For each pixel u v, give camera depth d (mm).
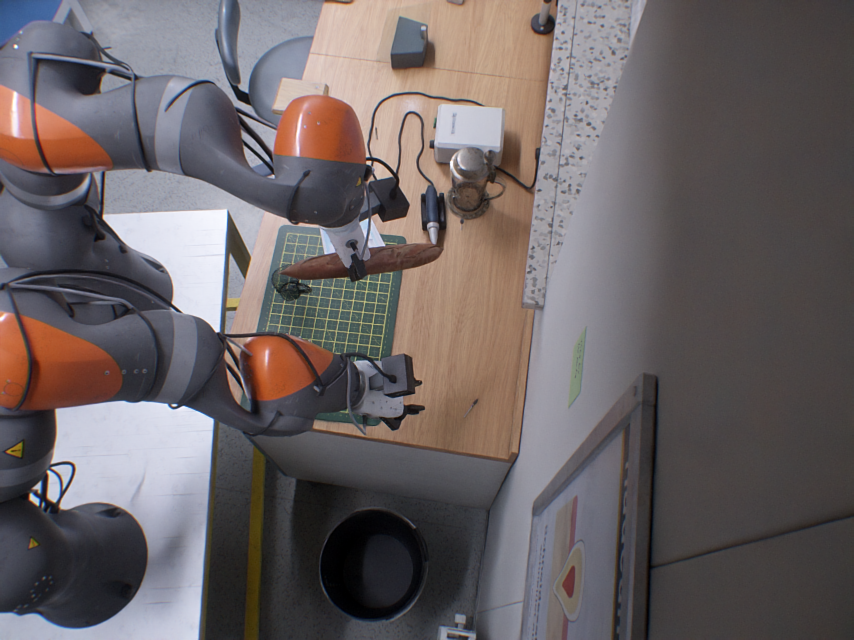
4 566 1089
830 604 230
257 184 989
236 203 2668
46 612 1371
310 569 2174
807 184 292
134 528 1494
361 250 1211
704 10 495
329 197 992
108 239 1548
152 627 1445
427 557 1941
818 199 280
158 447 1585
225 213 1812
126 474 1563
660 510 427
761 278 325
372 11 1968
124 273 1547
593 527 583
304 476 2118
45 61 981
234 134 1008
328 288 1645
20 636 1441
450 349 1589
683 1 564
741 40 404
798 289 286
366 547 2193
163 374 1016
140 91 983
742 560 301
